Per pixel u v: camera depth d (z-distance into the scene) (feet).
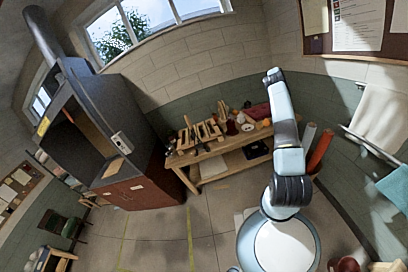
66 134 2.714
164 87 3.521
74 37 1.598
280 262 0.793
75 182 3.796
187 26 2.390
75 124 3.194
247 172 4.769
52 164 3.933
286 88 1.161
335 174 2.031
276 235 1.095
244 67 3.392
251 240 1.284
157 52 2.764
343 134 1.628
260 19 2.284
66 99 1.269
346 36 0.698
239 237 1.566
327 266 0.986
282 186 0.871
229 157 4.992
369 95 0.698
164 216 4.238
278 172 0.983
